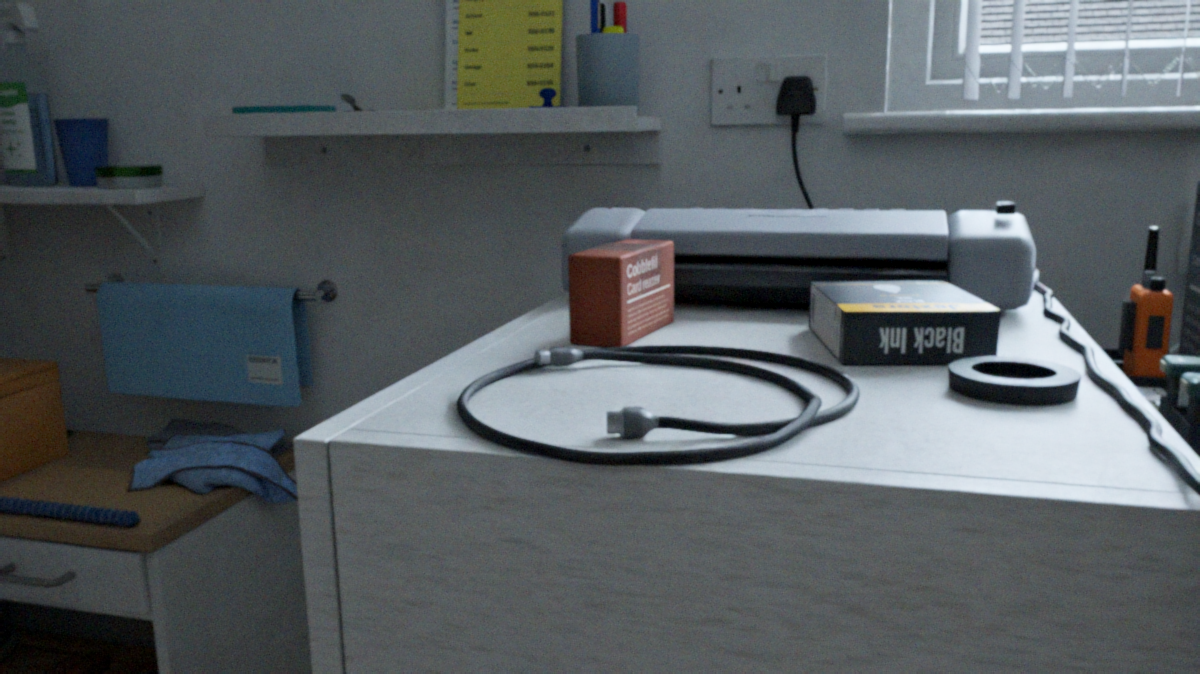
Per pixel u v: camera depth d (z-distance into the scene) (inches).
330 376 61.41
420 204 57.38
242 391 60.25
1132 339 39.13
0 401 56.81
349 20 56.24
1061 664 15.72
